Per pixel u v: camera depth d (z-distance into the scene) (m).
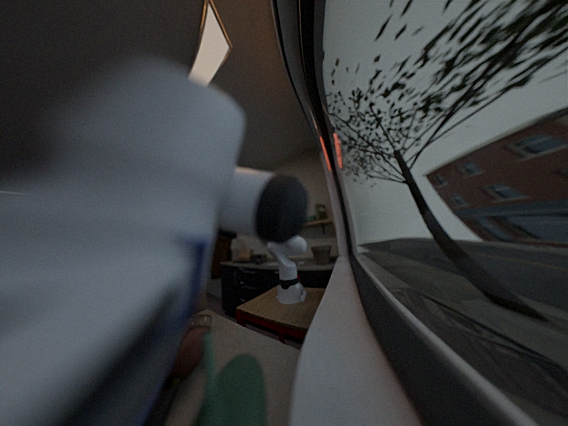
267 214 0.127
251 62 0.883
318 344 0.161
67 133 0.050
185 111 0.062
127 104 0.054
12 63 1.098
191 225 0.070
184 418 0.172
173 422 0.173
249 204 0.130
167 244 0.057
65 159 0.052
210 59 0.846
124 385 0.055
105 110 0.052
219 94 0.079
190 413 0.173
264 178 0.141
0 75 1.174
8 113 1.418
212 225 0.094
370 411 0.116
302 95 0.929
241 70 0.921
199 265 0.074
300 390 0.121
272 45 0.822
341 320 0.208
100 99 0.053
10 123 1.507
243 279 1.571
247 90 1.067
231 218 0.136
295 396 0.118
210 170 0.077
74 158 0.051
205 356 0.106
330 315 0.230
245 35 0.793
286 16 0.614
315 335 0.178
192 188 0.070
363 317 0.208
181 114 0.060
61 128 0.051
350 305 0.258
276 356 0.210
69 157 0.052
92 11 0.835
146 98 0.056
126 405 0.061
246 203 0.130
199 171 0.070
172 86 0.061
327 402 0.116
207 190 0.080
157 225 0.053
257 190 0.132
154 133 0.054
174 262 0.056
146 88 0.057
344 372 0.132
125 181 0.051
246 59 0.870
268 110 1.315
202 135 0.068
